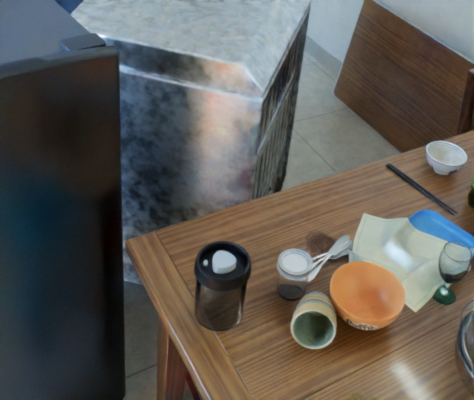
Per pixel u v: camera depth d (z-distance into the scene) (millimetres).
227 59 1736
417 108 3057
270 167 2275
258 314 1289
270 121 2047
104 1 1960
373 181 1713
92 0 1955
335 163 3021
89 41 1312
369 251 1481
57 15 1425
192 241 1440
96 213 1433
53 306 1473
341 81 3501
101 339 1648
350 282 1350
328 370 1198
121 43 1767
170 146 1888
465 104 2106
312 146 3118
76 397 1685
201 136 1847
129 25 1840
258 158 1949
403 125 3134
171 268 1365
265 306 1309
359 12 3366
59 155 1289
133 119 1869
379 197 1658
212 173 1905
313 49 3919
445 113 2919
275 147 2295
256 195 2073
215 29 1887
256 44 1847
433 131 2981
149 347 2046
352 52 3421
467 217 1632
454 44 2933
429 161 1757
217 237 1461
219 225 1495
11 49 1271
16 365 1482
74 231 1411
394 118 3183
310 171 2944
